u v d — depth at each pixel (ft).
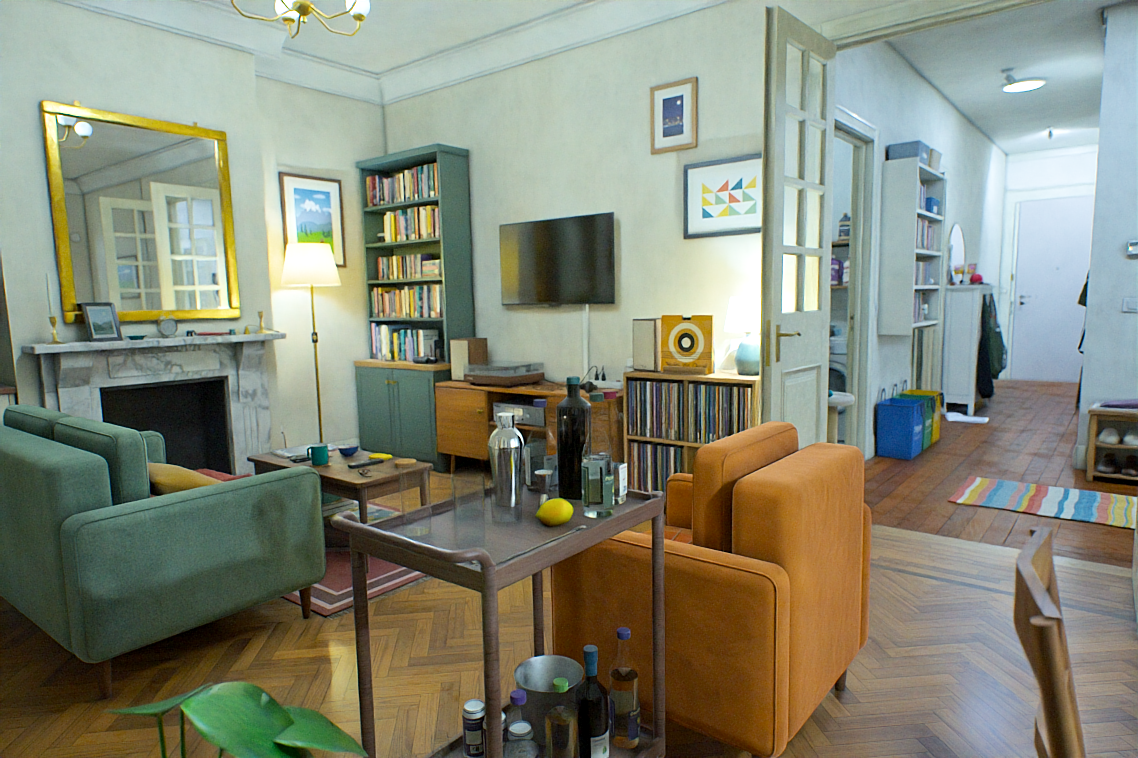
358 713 7.032
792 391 11.115
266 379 15.151
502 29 15.147
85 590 7.081
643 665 6.073
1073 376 30.080
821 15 11.663
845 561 6.467
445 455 16.910
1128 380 15.195
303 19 9.638
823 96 11.408
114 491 7.739
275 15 14.185
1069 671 3.516
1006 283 31.247
